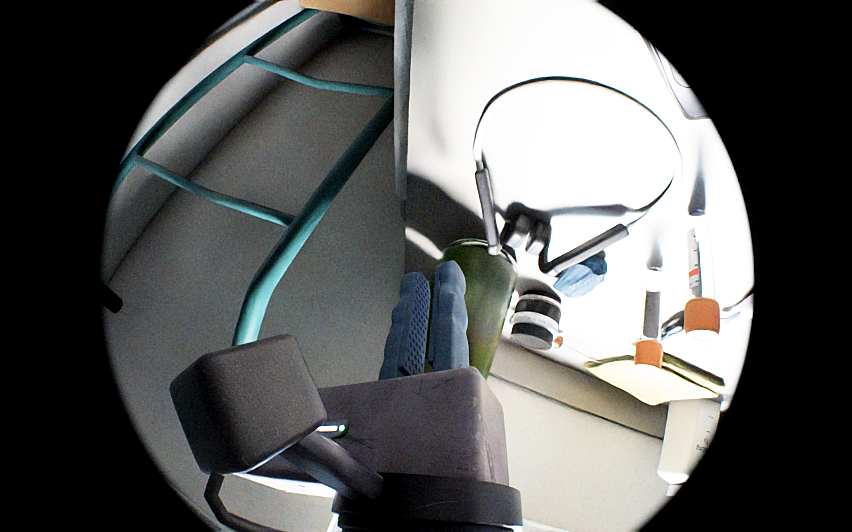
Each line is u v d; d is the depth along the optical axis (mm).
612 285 239
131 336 442
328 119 680
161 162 506
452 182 211
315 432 67
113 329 441
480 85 140
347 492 74
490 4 105
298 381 62
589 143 143
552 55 114
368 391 122
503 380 472
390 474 81
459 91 148
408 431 102
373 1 459
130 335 442
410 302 168
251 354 56
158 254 508
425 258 333
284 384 59
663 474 353
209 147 608
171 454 379
